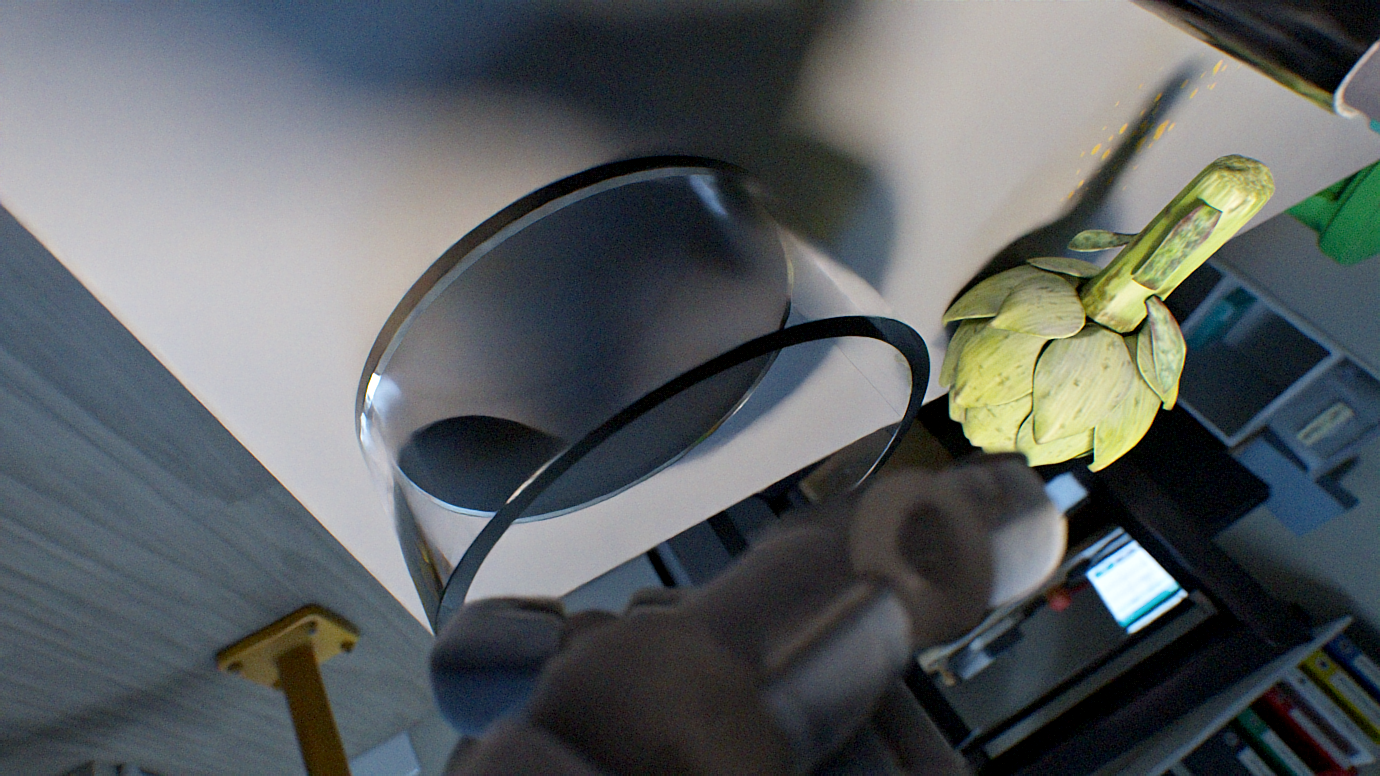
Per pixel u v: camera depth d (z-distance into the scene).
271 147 0.132
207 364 0.159
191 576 1.332
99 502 1.100
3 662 1.247
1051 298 0.287
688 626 0.061
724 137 0.187
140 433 1.047
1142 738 1.098
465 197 0.161
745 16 0.163
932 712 1.770
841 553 0.067
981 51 0.213
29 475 1.004
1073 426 0.286
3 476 0.985
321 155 0.138
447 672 0.088
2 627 1.187
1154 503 1.148
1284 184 0.460
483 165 0.157
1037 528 0.077
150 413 1.031
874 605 0.065
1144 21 0.245
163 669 1.500
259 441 0.183
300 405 0.181
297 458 0.194
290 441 0.188
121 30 0.108
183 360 0.155
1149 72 0.271
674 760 0.052
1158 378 0.280
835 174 0.222
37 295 0.836
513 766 0.052
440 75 0.138
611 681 0.055
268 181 0.136
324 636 1.668
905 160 0.234
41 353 0.888
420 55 0.133
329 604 1.640
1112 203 0.344
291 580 1.499
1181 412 2.613
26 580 1.139
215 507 1.233
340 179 0.143
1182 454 2.068
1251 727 2.185
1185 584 1.568
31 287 0.826
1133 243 0.268
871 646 0.063
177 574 1.308
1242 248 1.862
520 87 0.148
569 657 0.060
